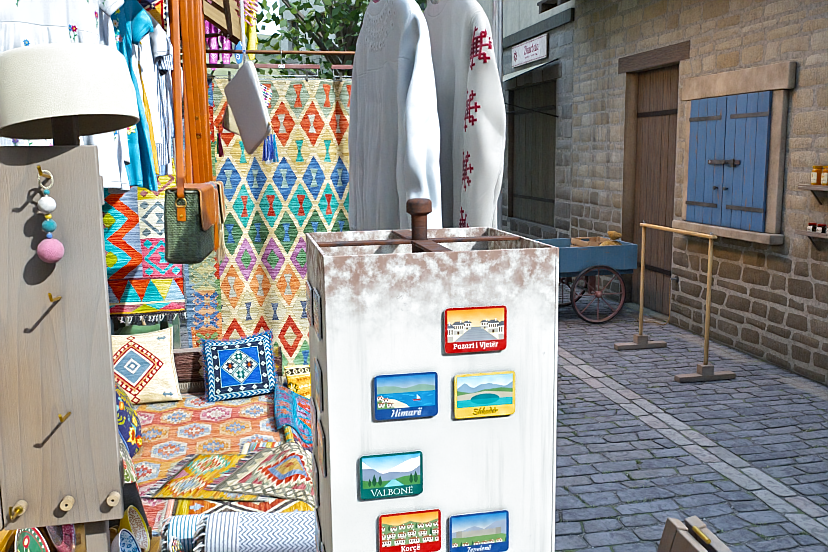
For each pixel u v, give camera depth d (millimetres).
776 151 5564
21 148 1026
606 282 8437
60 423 1087
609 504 3549
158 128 2730
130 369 4157
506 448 903
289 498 2998
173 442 3625
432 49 1479
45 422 1082
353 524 878
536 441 909
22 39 1728
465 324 866
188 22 2176
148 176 2410
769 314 5800
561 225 9567
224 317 4561
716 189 6249
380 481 873
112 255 4380
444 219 1422
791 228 5528
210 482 3152
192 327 4536
